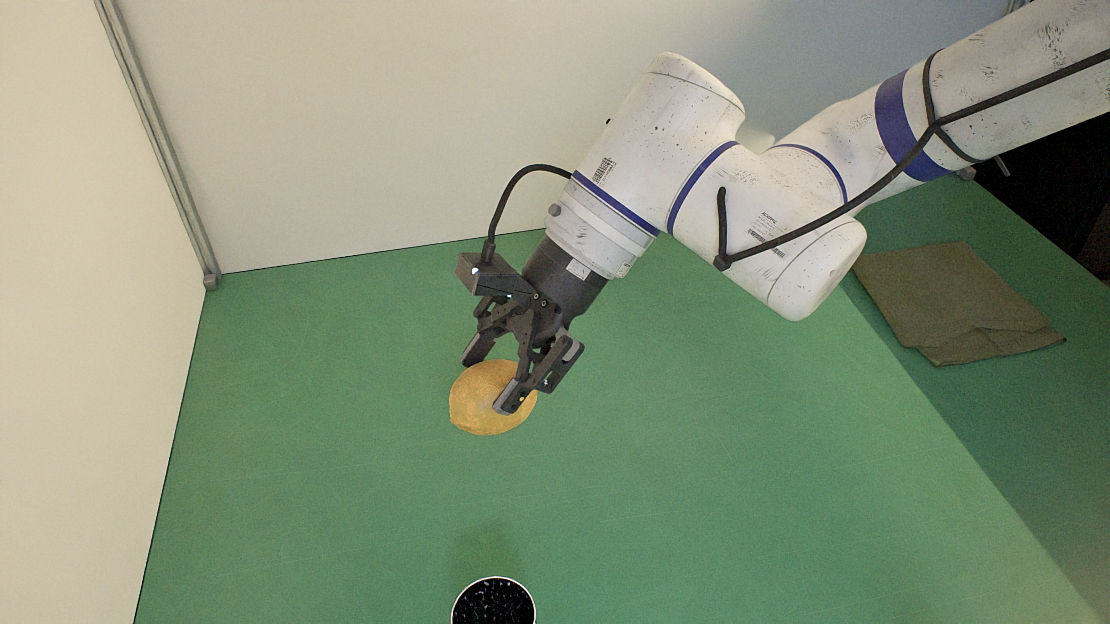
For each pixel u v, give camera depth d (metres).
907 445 0.899
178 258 1.066
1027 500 0.836
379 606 0.764
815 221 0.565
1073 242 2.039
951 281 1.113
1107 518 0.815
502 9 1.032
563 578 0.781
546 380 0.714
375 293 1.151
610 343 1.050
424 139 1.127
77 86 0.827
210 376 1.025
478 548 0.811
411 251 1.232
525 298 0.716
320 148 1.103
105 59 0.917
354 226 1.195
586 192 0.685
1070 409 0.933
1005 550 0.790
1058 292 1.103
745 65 1.159
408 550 0.812
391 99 1.079
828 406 0.949
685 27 1.101
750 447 0.904
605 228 0.681
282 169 1.111
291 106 1.056
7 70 0.686
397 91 1.073
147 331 0.913
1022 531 0.807
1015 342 1.020
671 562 0.792
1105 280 2.231
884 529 0.814
